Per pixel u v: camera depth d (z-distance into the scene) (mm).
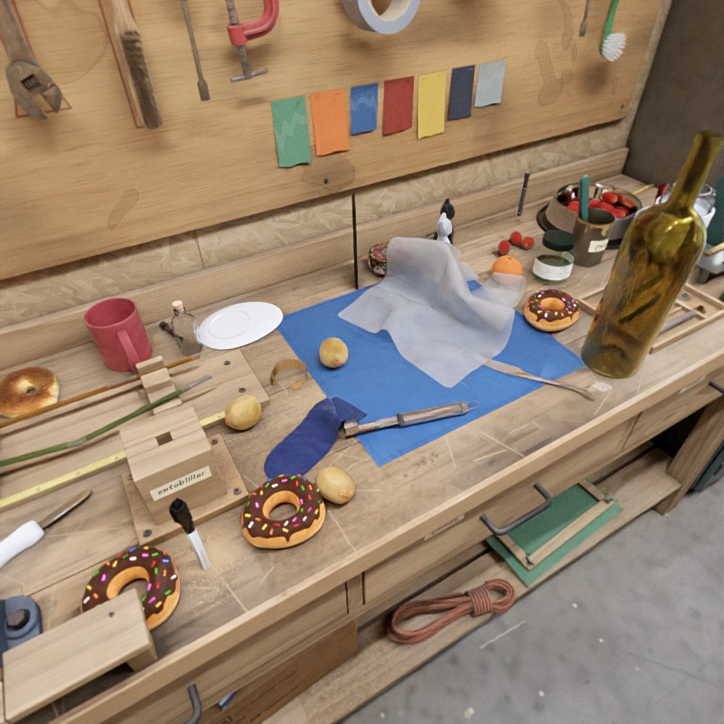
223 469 701
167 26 720
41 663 449
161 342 931
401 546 667
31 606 566
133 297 925
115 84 728
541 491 810
